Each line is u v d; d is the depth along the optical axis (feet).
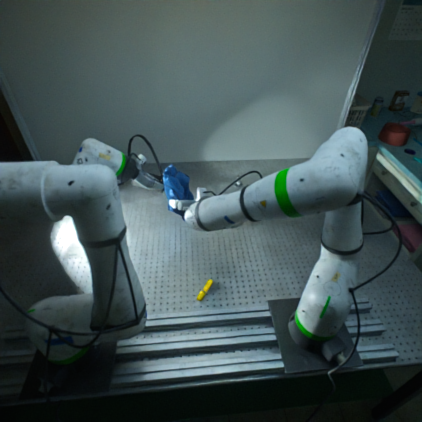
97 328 2.422
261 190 2.319
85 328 2.420
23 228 4.543
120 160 3.362
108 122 5.422
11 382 2.782
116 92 5.083
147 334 3.298
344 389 4.674
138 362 3.067
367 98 8.134
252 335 3.201
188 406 4.453
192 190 5.386
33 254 4.151
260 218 2.460
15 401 2.776
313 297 2.680
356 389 4.677
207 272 3.973
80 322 2.423
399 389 4.325
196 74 5.013
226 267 4.045
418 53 7.455
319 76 5.236
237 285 3.823
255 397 4.563
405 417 5.037
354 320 3.478
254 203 2.381
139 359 3.090
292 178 2.116
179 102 5.303
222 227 2.864
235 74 5.075
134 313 2.447
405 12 6.805
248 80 5.163
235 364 2.969
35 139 5.503
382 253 4.299
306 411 5.077
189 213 3.022
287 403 4.509
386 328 3.409
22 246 4.261
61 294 3.668
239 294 3.720
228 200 2.665
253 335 3.203
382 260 4.197
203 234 4.525
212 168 5.984
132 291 2.244
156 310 3.527
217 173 5.836
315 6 4.524
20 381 2.790
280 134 5.929
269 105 5.503
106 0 4.228
